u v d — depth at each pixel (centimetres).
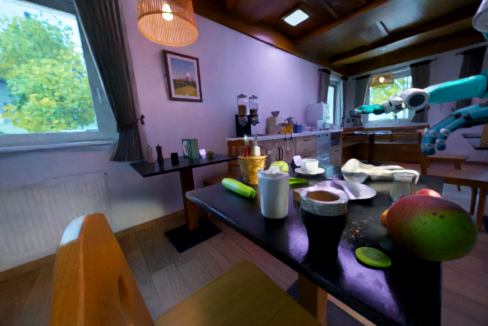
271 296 54.1
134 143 167.1
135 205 176.5
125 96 155.7
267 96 292.2
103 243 29.1
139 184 177.3
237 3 207.2
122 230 170.3
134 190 174.8
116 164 163.3
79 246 20.4
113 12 143.0
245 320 47.7
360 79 473.5
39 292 112.9
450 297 93.9
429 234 24.0
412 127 413.3
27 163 128.0
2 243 117.3
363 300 22.7
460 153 366.8
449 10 268.2
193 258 135.3
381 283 24.9
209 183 182.7
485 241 134.3
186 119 203.9
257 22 260.1
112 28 143.9
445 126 23.8
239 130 241.4
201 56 209.7
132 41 163.6
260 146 203.2
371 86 366.9
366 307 22.1
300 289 76.4
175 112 195.0
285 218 44.6
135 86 161.9
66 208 136.3
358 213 44.9
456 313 86.0
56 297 16.1
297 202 53.7
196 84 206.7
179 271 123.2
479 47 321.9
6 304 105.8
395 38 331.4
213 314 49.8
